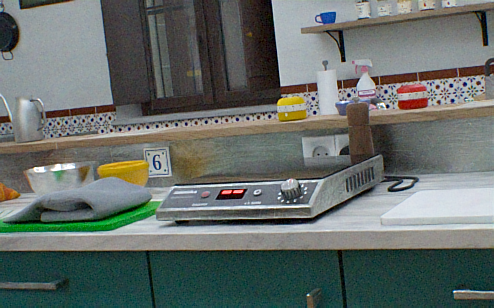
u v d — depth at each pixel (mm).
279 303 1320
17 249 1509
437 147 1683
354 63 4037
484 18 3864
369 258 1240
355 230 1207
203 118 4620
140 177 1826
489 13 3856
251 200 1346
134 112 5058
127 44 4837
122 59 4779
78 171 1857
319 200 1308
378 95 4148
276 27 4351
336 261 1265
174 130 1974
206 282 1376
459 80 3956
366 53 4152
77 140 2062
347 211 1369
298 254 1292
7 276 1578
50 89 5087
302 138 1802
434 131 1681
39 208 1544
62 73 5028
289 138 1829
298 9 4281
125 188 1600
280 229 1276
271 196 1337
